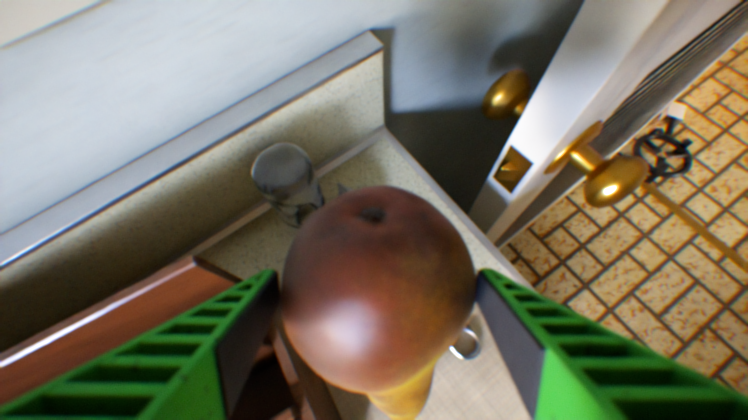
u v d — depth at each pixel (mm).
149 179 221
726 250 1169
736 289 1121
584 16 183
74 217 213
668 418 57
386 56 299
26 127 177
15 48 151
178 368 67
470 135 570
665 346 1069
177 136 235
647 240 1202
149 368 67
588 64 197
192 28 188
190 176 242
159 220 257
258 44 219
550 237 1228
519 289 100
